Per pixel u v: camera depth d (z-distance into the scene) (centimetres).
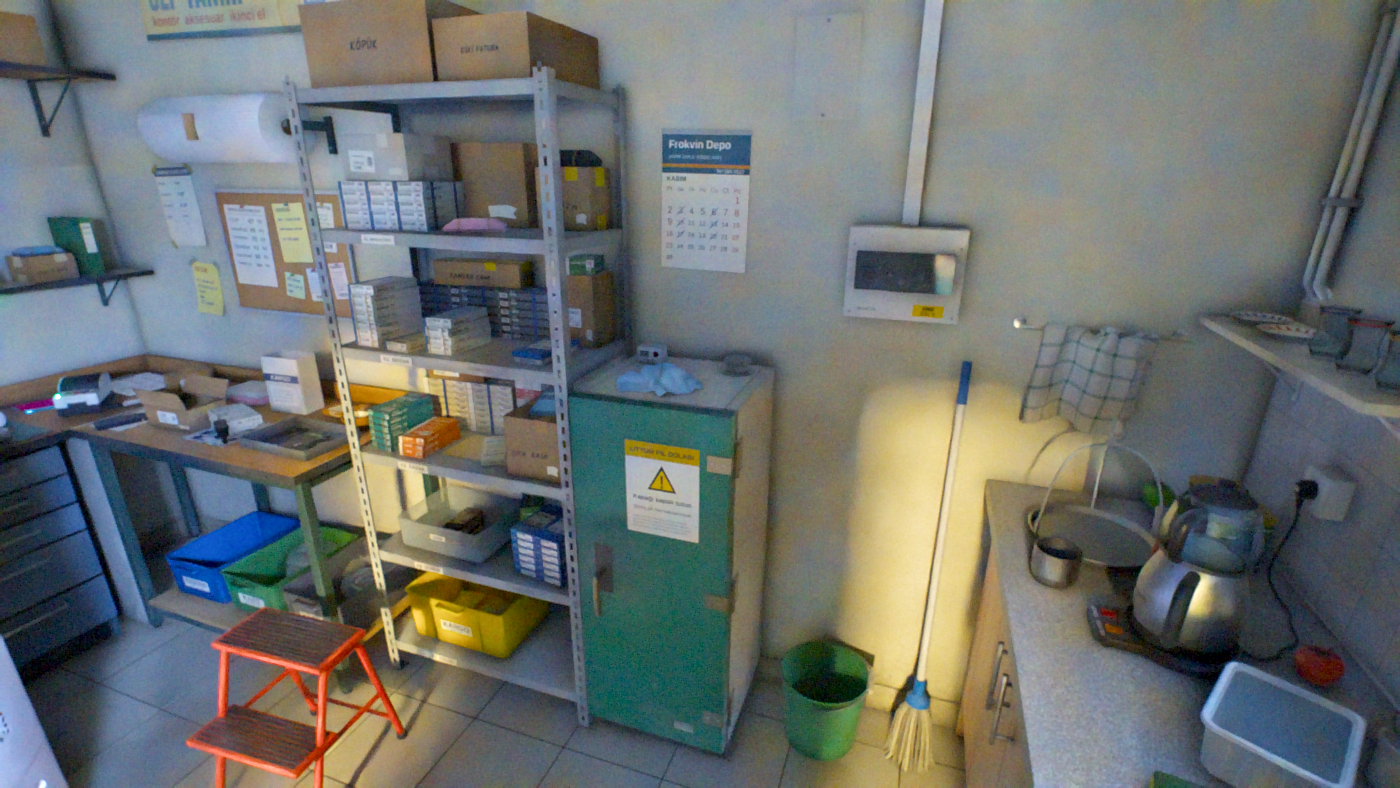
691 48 170.3
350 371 248.8
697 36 168.9
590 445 167.0
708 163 178.1
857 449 190.4
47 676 224.7
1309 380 104.4
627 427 161.5
